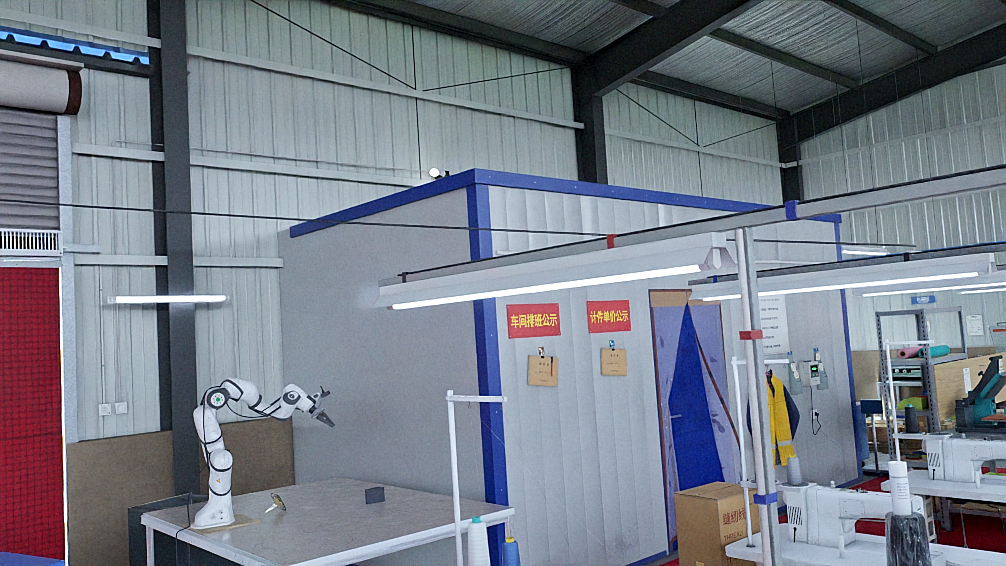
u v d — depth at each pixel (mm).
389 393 5979
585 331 5799
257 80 7394
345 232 6459
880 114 12691
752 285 1573
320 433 6758
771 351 7510
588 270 1851
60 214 6052
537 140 9838
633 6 9027
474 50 9276
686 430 6521
